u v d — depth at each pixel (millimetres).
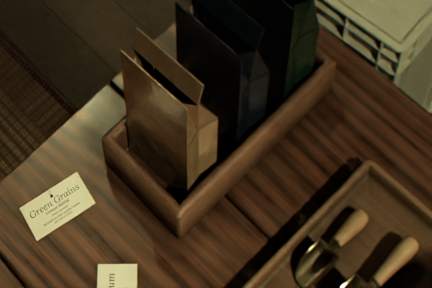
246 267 974
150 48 907
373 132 1020
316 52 1023
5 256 1024
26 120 2215
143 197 1014
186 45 963
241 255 981
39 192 1053
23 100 2242
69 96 2232
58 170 1062
